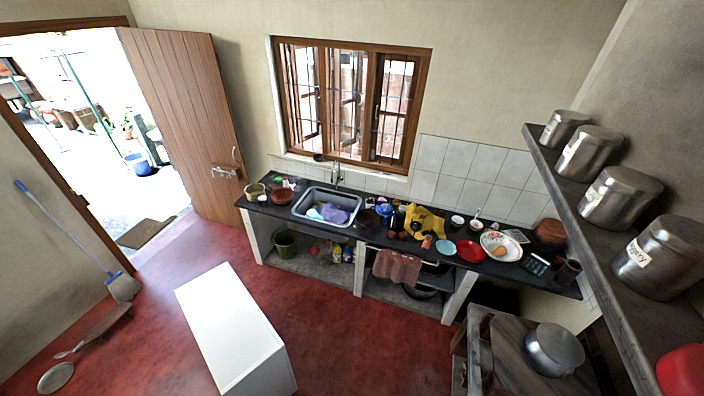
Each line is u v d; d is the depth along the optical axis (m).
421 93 1.835
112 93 4.672
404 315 2.356
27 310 1.881
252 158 2.622
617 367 1.246
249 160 2.652
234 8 1.819
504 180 1.903
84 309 2.247
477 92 1.639
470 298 2.397
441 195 2.150
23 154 1.693
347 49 1.875
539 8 1.323
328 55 1.940
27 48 4.714
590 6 1.259
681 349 0.327
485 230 1.996
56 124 5.136
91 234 2.177
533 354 1.255
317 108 2.543
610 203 0.534
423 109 1.807
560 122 0.821
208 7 1.873
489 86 1.599
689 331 0.386
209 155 2.541
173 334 2.153
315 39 1.853
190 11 1.935
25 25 1.566
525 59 1.464
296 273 2.663
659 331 0.385
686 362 0.311
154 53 2.048
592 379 1.266
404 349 2.126
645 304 0.420
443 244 1.900
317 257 2.771
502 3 1.359
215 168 2.530
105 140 4.846
